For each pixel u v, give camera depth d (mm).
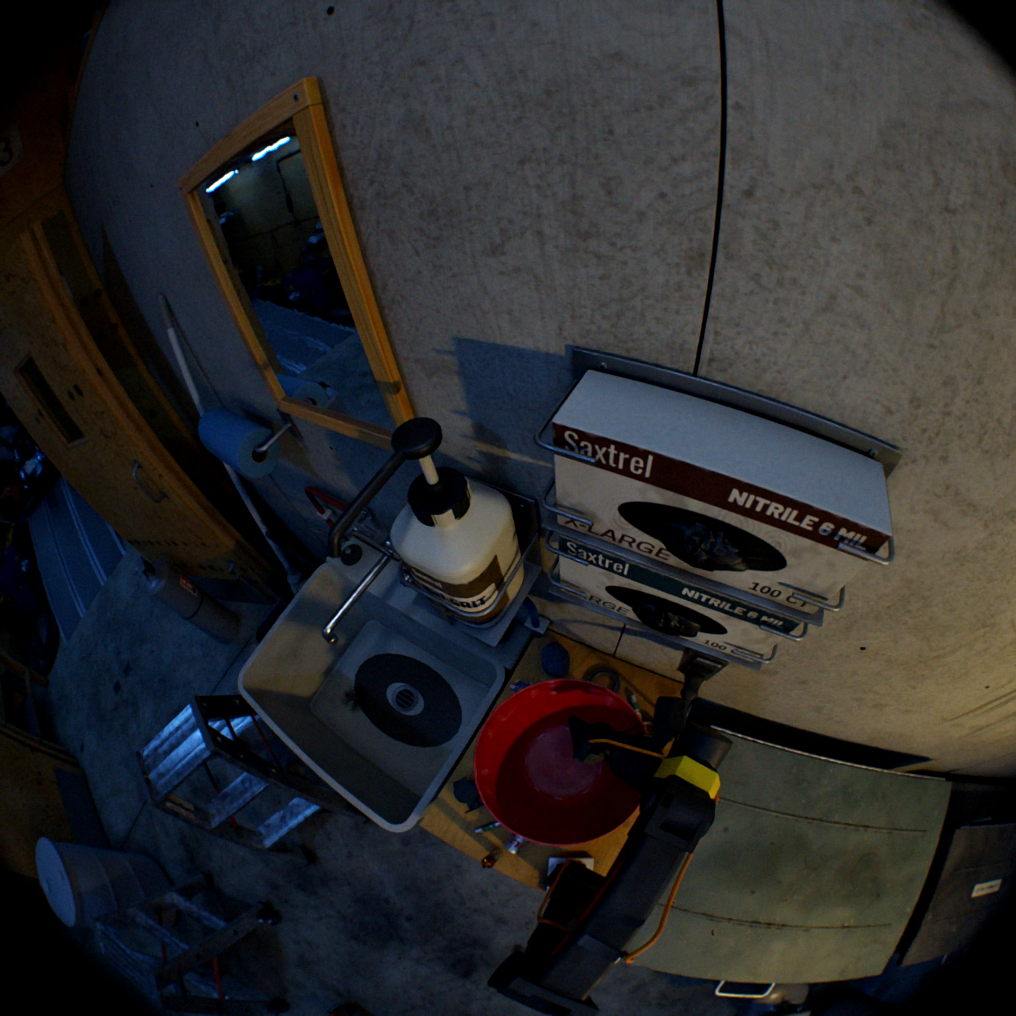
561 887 365
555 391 346
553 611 739
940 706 337
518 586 563
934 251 108
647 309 247
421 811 612
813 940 247
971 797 344
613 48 121
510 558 498
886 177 100
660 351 266
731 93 116
